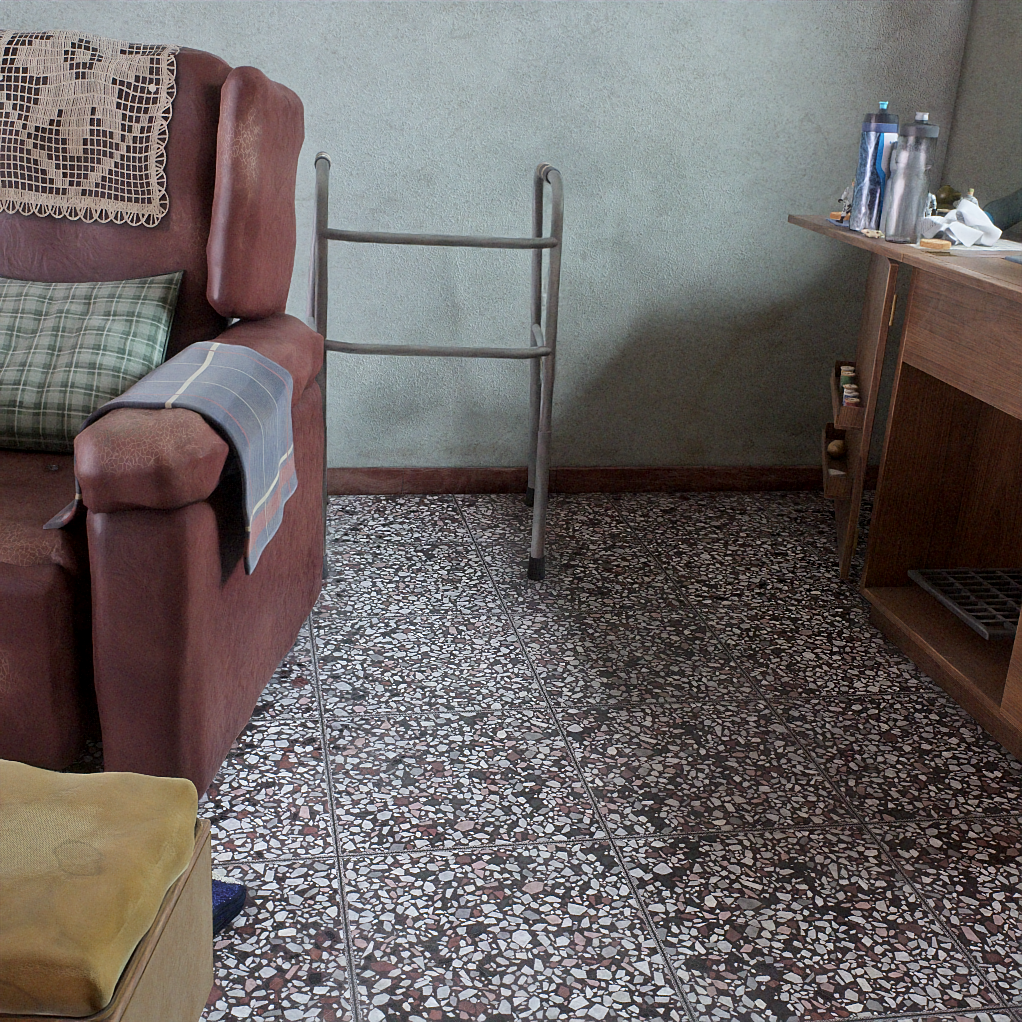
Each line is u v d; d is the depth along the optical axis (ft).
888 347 11.284
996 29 10.064
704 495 11.290
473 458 10.913
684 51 10.088
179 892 4.220
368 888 5.838
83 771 6.614
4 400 6.777
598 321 10.706
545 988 5.292
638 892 5.923
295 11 9.467
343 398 10.523
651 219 10.494
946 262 7.809
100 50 7.253
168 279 7.238
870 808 6.706
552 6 9.790
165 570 5.569
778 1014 5.233
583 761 6.973
